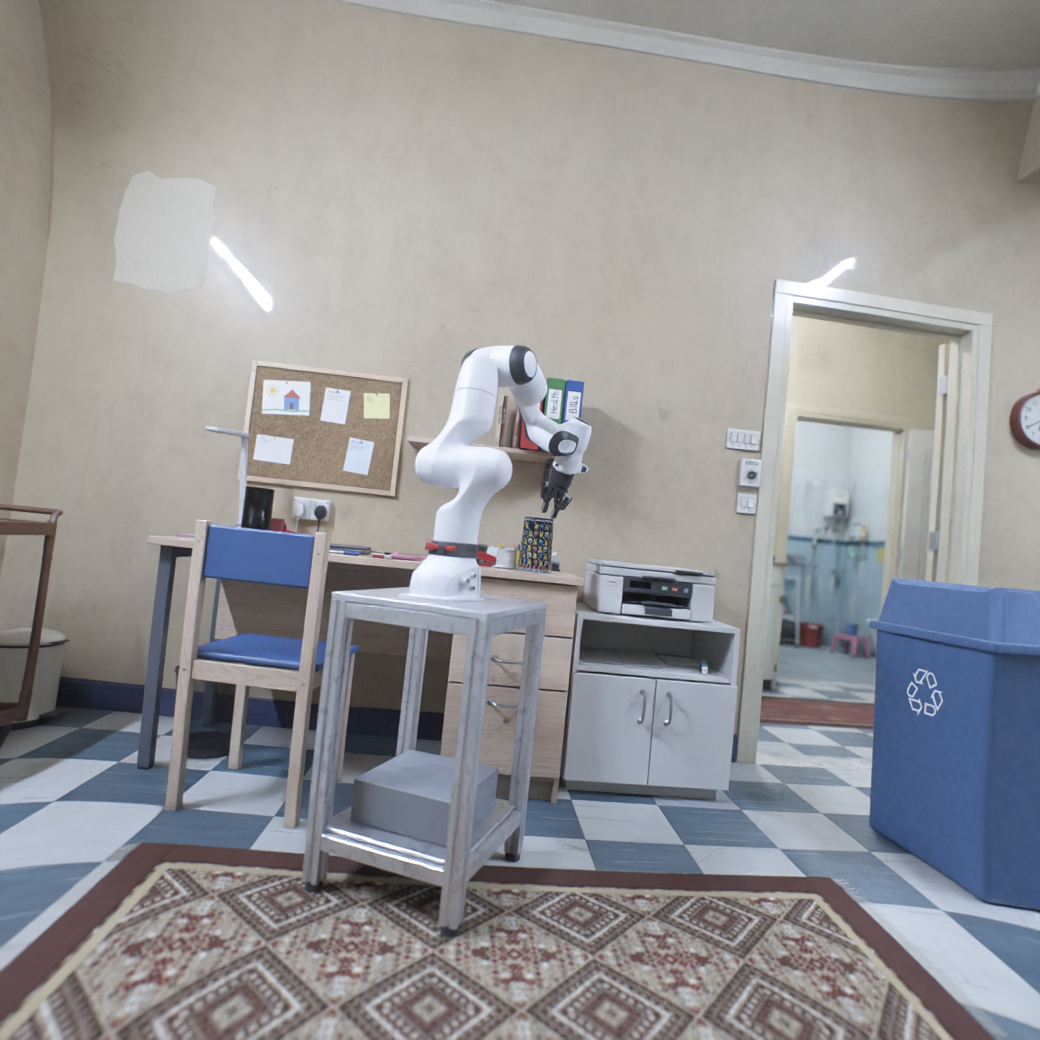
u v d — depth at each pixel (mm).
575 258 2852
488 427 1672
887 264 2984
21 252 2538
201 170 2725
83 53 2707
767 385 2896
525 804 1741
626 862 1782
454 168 2823
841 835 2092
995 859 1755
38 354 2632
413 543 2734
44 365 2632
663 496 2839
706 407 2874
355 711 2670
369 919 1380
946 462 3107
